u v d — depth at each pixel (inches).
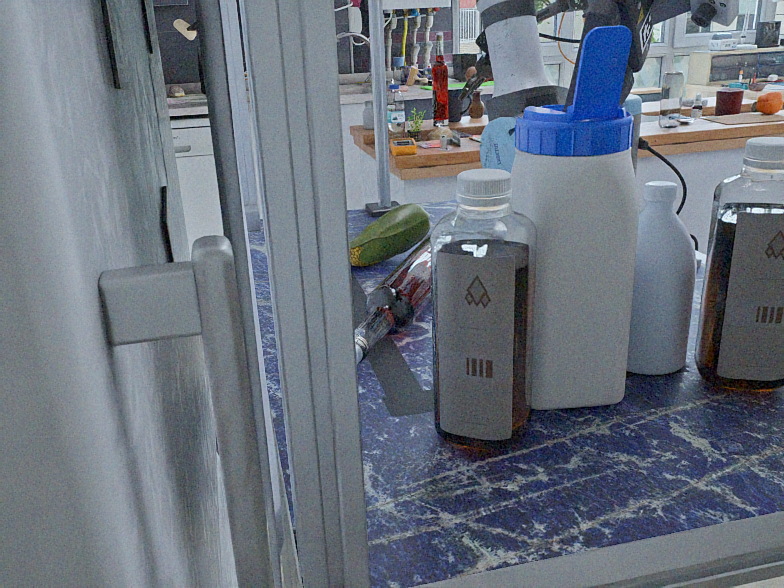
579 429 24.38
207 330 9.86
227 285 9.70
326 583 17.40
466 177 20.93
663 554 19.67
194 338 29.55
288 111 13.83
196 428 24.17
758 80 171.04
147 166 18.56
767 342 25.01
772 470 21.87
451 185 87.28
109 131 12.39
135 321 9.67
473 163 85.88
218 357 10.00
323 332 15.55
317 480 16.36
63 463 8.78
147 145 19.35
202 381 31.47
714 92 165.89
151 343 14.50
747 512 20.15
